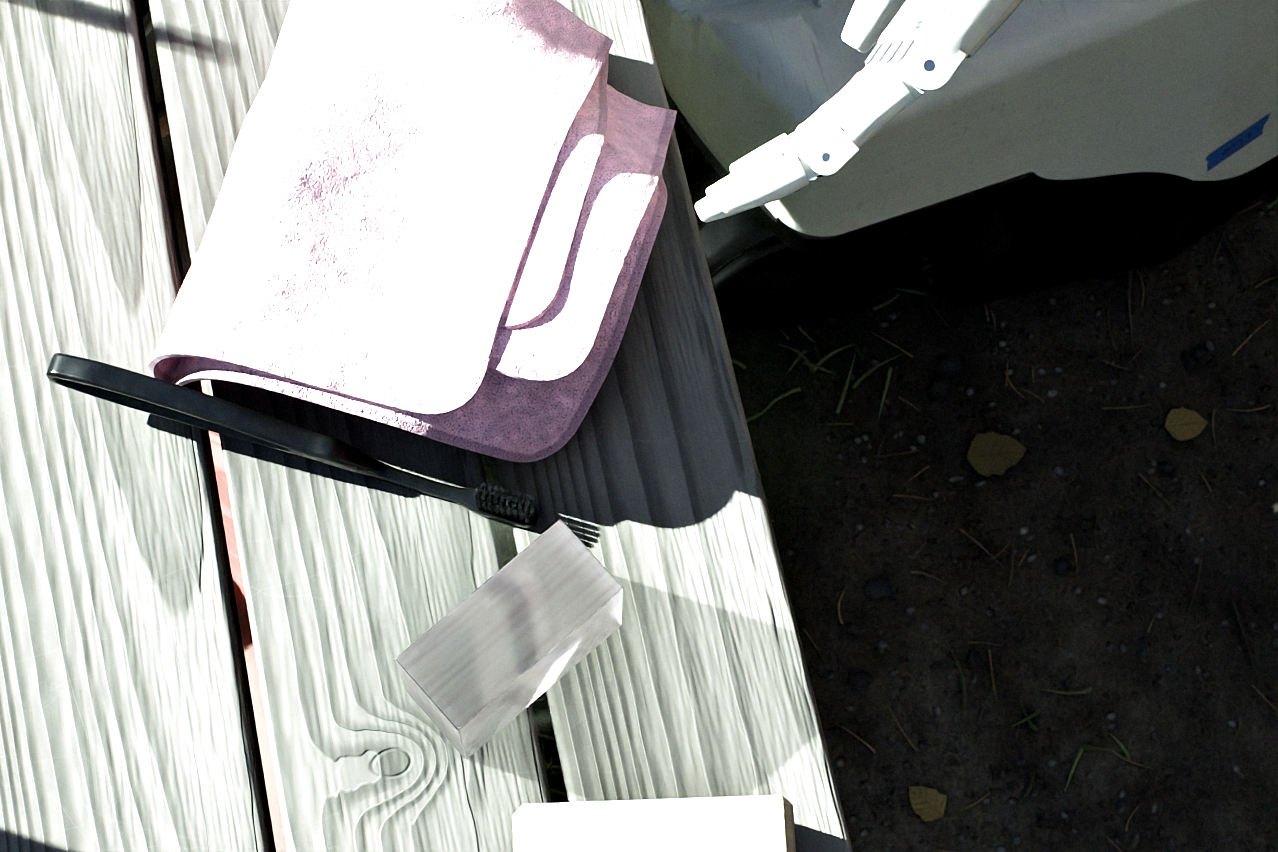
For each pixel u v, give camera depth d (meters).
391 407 0.779
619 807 0.748
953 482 1.692
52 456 0.820
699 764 0.786
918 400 1.715
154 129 0.872
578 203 0.801
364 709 0.790
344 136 0.808
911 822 1.599
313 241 0.796
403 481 0.813
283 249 0.791
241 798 0.779
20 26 0.881
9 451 0.821
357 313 0.789
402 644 0.798
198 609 0.801
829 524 1.675
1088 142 1.508
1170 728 1.625
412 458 0.822
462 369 0.780
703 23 1.413
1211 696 1.635
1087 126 1.490
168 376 0.828
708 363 0.837
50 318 0.839
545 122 0.808
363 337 0.786
